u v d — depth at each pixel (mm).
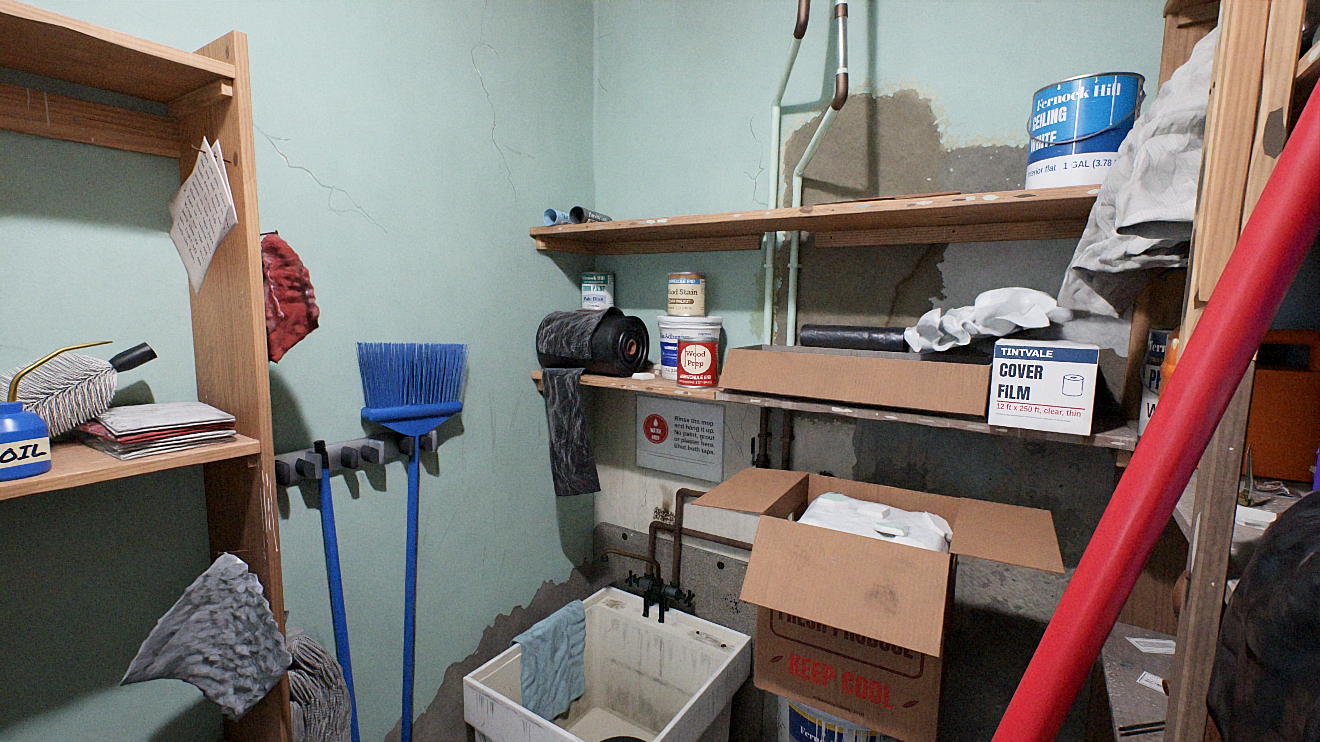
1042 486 1332
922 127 1400
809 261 1582
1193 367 286
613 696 1948
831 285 1555
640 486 1968
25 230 880
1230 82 472
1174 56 1129
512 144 1650
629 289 1921
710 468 1807
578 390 1637
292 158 1179
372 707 1424
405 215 1395
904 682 968
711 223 1410
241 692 1015
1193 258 512
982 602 1422
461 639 1638
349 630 1359
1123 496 302
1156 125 650
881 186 1463
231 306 960
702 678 1751
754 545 1044
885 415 1219
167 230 1022
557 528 1938
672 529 1864
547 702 1784
